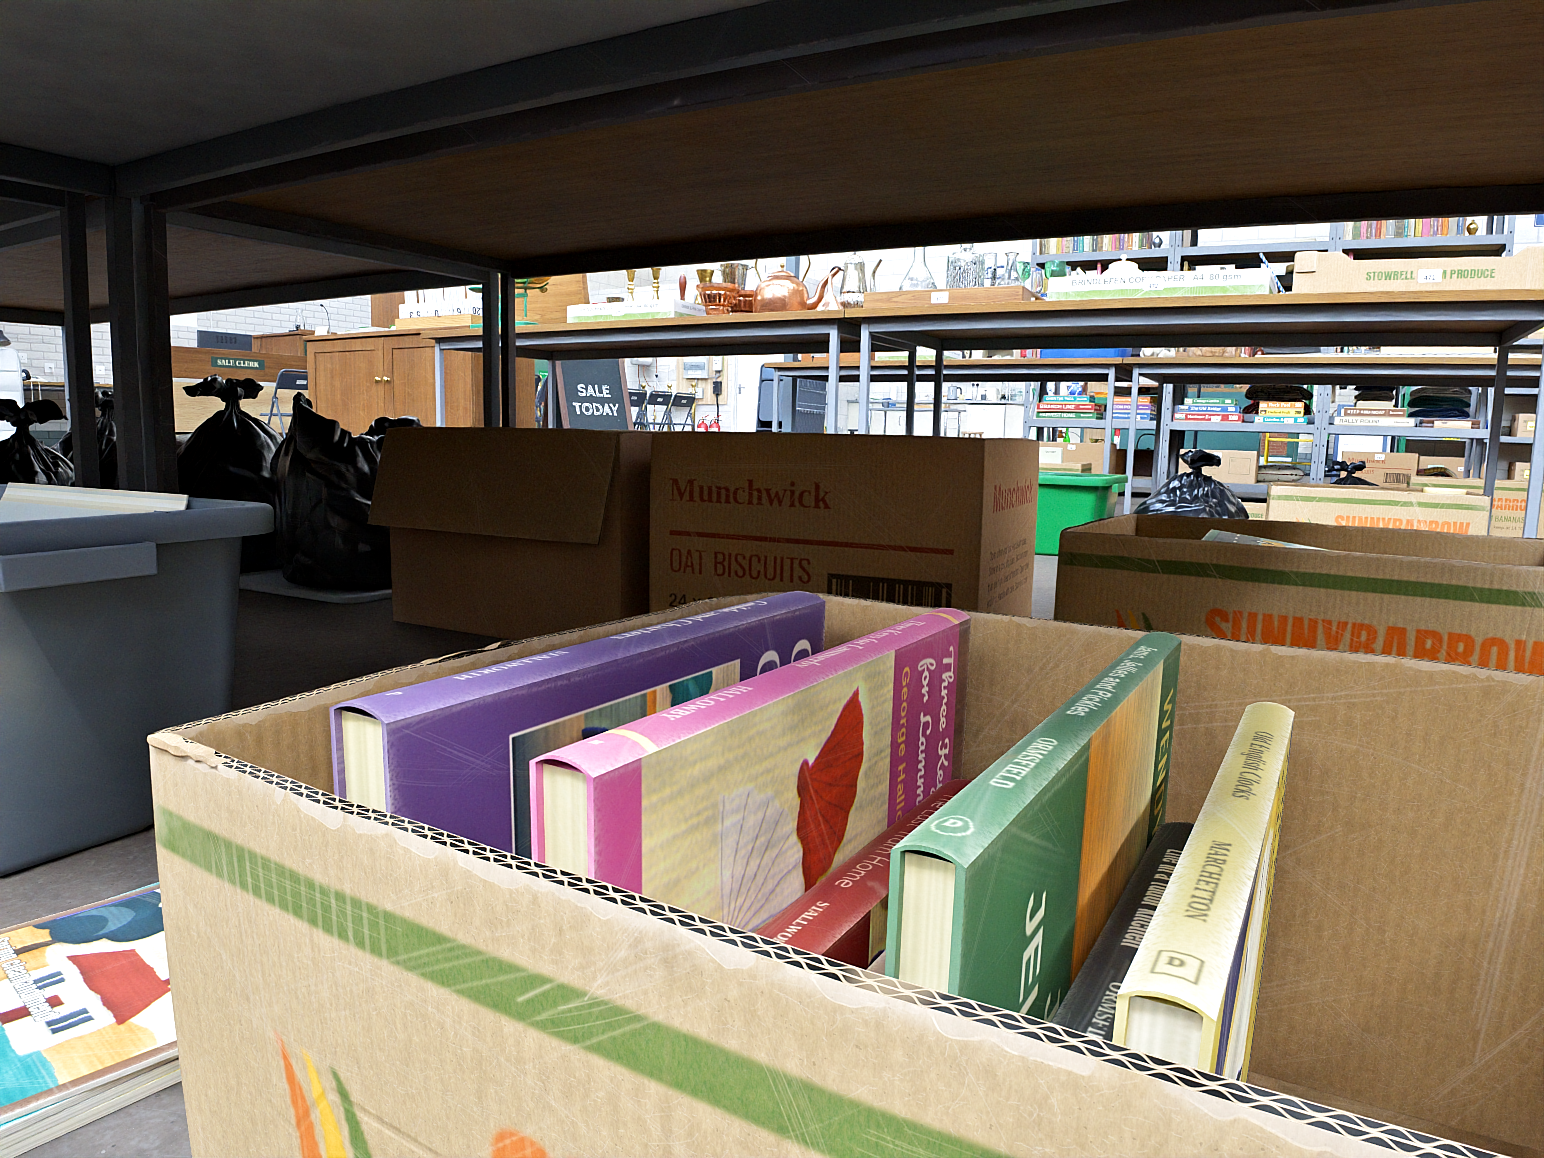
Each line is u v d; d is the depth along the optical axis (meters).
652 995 0.200
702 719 0.318
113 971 0.549
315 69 0.903
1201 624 1.019
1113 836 0.363
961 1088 0.165
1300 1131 0.137
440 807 0.335
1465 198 1.189
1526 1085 0.441
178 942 0.312
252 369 8.393
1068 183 1.276
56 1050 0.474
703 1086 0.197
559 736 0.384
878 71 0.812
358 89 0.960
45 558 0.663
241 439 2.127
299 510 1.913
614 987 0.205
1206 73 0.870
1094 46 0.738
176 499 0.895
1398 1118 0.468
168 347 1.387
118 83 0.926
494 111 0.910
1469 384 4.370
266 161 1.078
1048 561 2.790
